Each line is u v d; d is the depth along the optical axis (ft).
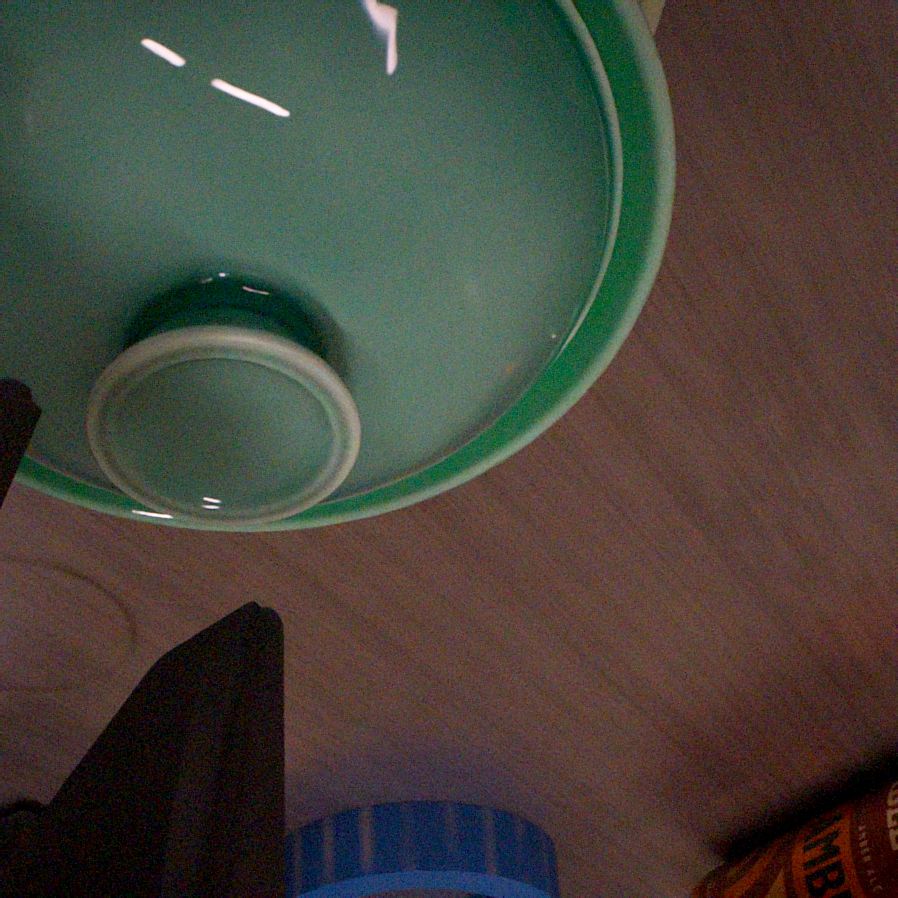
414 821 1.335
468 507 0.938
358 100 0.378
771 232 0.737
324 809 1.355
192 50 0.364
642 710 1.204
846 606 1.069
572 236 0.446
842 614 1.079
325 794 1.325
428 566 0.997
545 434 0.874
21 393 0.274
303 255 0.412
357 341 0.444
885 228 0.738
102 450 0.427
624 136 0.445
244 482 0.450
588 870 1.525
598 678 1.151
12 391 0.272
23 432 0.271
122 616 1.037
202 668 0.317
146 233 0.403
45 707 1.153
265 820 0.281
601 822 1.412
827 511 0.960
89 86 0.370
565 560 0.998
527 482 0.916
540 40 0.396
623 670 1.141
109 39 0.364
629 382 0.836
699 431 0.878
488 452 0.572
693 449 0.894
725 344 0.810
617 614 1.065
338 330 0.438
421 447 0.504
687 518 0.960
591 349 0.523
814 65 0.650
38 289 0.421
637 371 0.827
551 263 0.448
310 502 0.454
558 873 1.529
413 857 1.314
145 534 0.948
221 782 0.280
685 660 1.131
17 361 0.449
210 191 0.392
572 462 0.900
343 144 0.385
